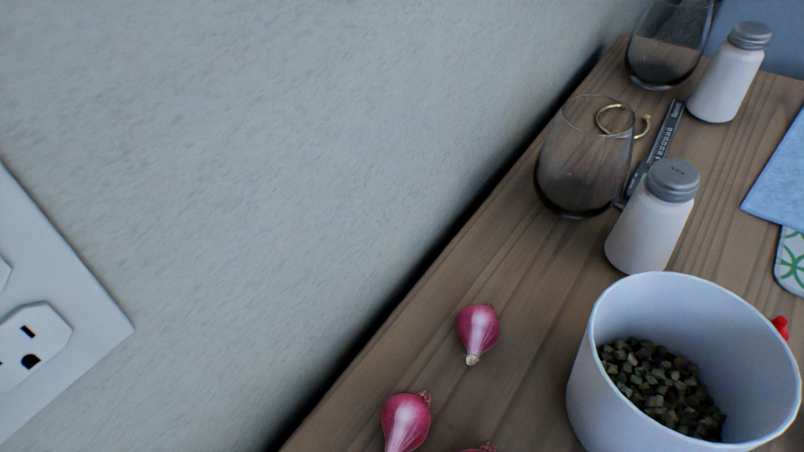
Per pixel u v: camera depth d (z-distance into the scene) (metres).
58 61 0.163
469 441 0.377
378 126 0.341
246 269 0.288
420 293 0.465
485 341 0.401
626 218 0.445
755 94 0.661
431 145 0.424
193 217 0.238
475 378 0.410
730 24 0.781
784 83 0.675
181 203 0.229
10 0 0.147
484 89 0.469
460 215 0.566
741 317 0.340
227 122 0.231
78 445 0.239
